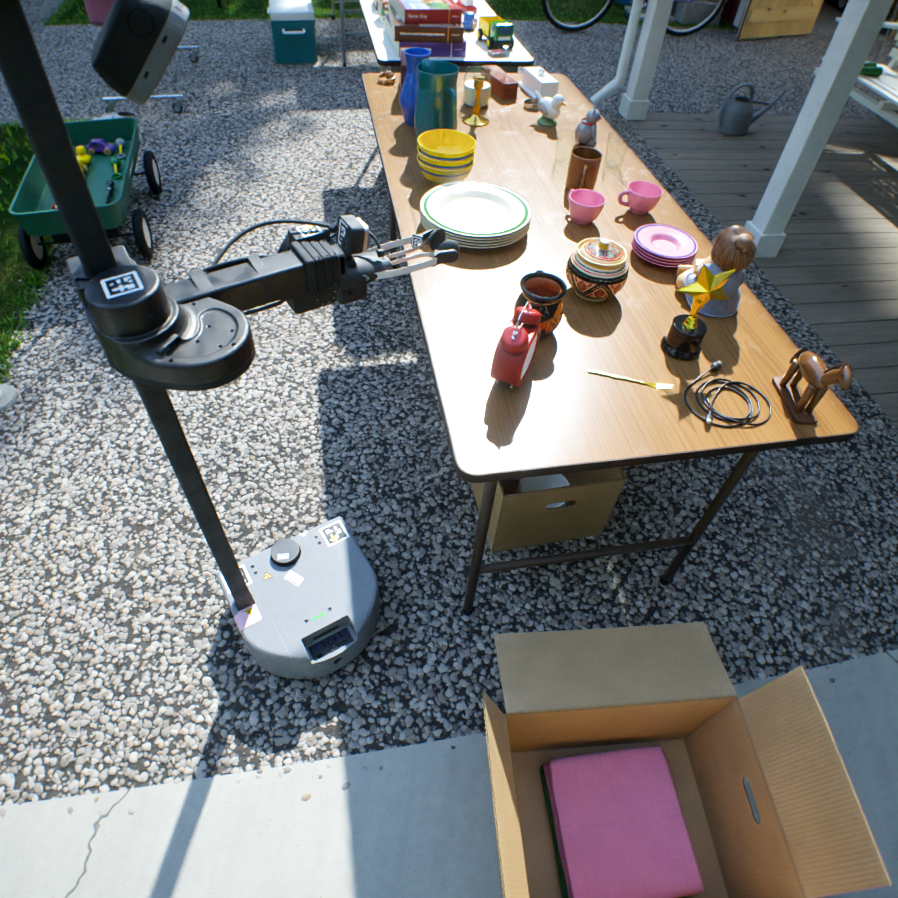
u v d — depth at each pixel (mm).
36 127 583
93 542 1673
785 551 1787
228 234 2723
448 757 1372
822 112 2359
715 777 1274
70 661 1455
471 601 1542
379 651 1525
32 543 1657
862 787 1366
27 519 1706
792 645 1593
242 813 1272
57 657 1459
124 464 1855
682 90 4352
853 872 903
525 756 1378
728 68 4801
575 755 1385
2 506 1728
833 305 2649
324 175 3137
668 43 5142
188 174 3077
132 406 2010
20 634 1489
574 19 5398
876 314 2629
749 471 1984
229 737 1370
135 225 2420
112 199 2489
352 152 3328
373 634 1553
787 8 5349
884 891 1228
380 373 2183
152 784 1295
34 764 1300
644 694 1188
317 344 2266
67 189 637
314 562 1496
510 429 1033
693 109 4109
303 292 852
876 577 1744
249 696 1433
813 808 992
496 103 1987
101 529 1701
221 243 2673
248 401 2057
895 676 1548
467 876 1222
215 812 1269
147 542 1684
